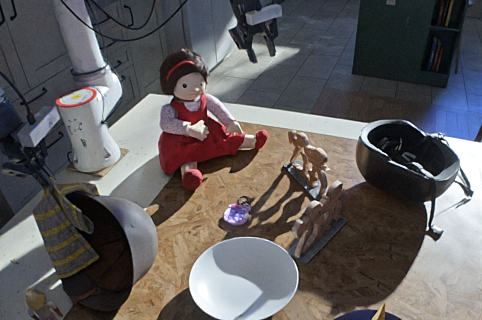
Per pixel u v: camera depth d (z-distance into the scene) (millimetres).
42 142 683
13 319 778
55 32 1844
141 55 2612
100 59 1107
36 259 902
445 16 3109
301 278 881
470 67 3753
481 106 3126
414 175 946
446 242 969
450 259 928
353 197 1088
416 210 1054
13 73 1660
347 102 3083
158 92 3025
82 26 1013
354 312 576
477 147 1296
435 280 882
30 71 1752
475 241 973
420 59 3235
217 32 3217
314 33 4329
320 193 1079
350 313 576
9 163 606
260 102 3055
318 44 4058
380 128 1100
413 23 3053
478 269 906
